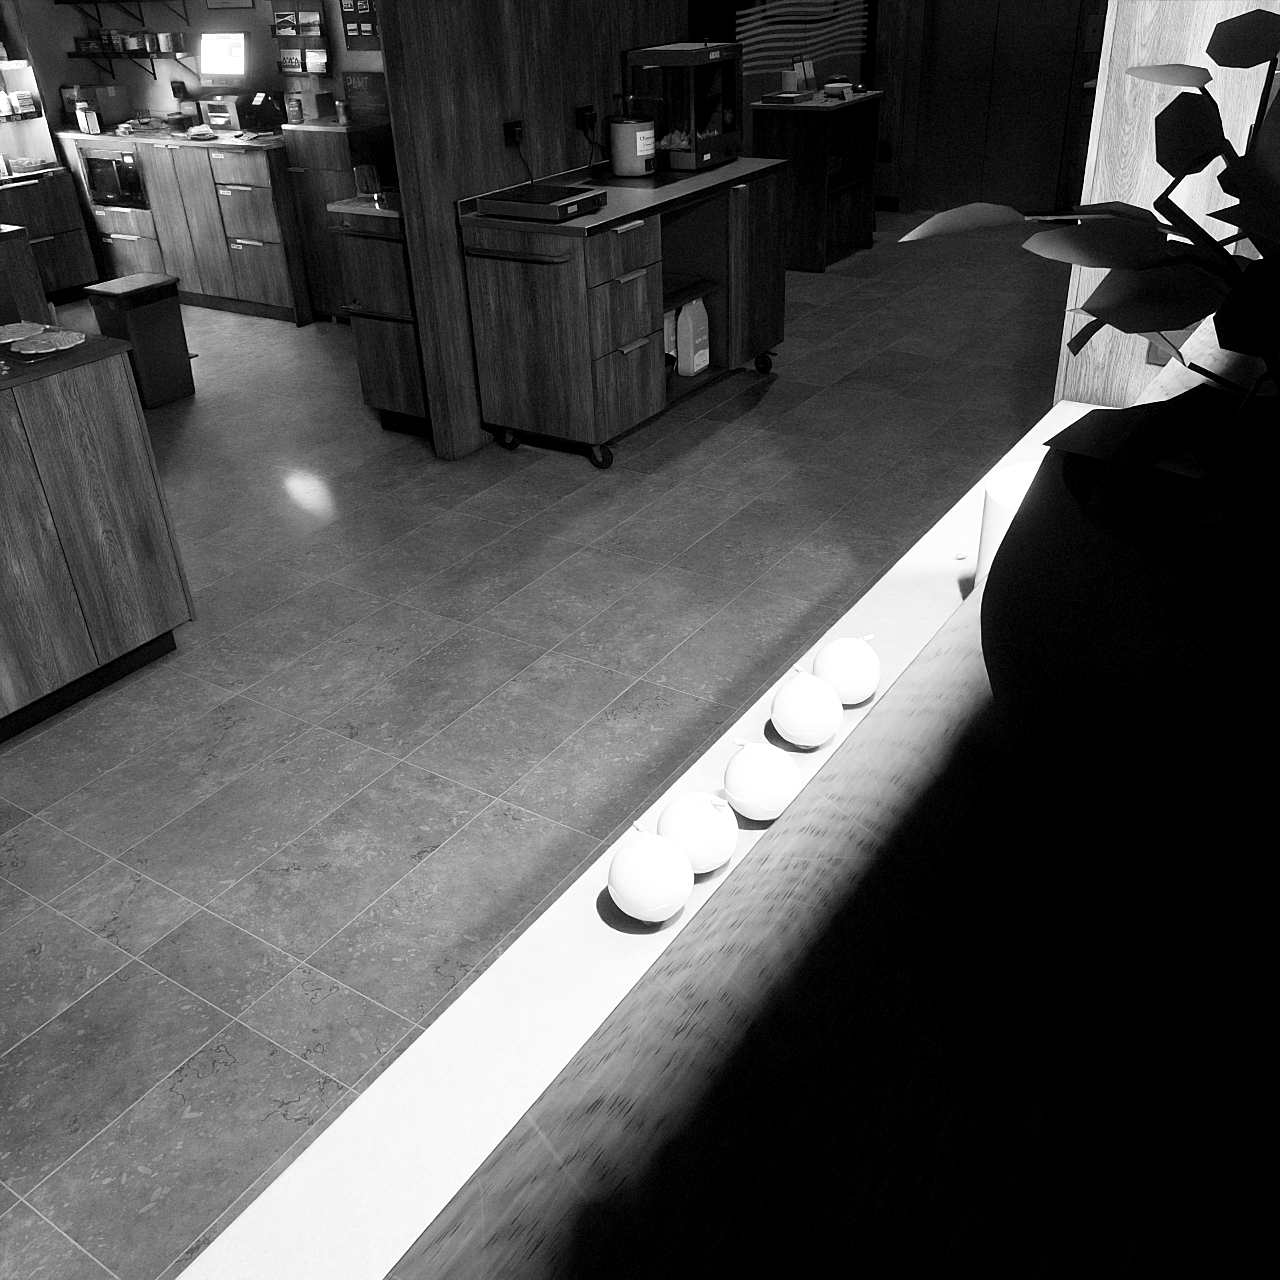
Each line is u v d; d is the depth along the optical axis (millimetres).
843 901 237
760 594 3595
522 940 1095
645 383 4512
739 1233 177
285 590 3754
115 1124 2043
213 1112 2056
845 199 7400
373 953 2368
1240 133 1928
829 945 227
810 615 3470
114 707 3201
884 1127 191
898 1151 188
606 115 4895
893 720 290
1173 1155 185
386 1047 2162
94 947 2416
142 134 6594
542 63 4496
